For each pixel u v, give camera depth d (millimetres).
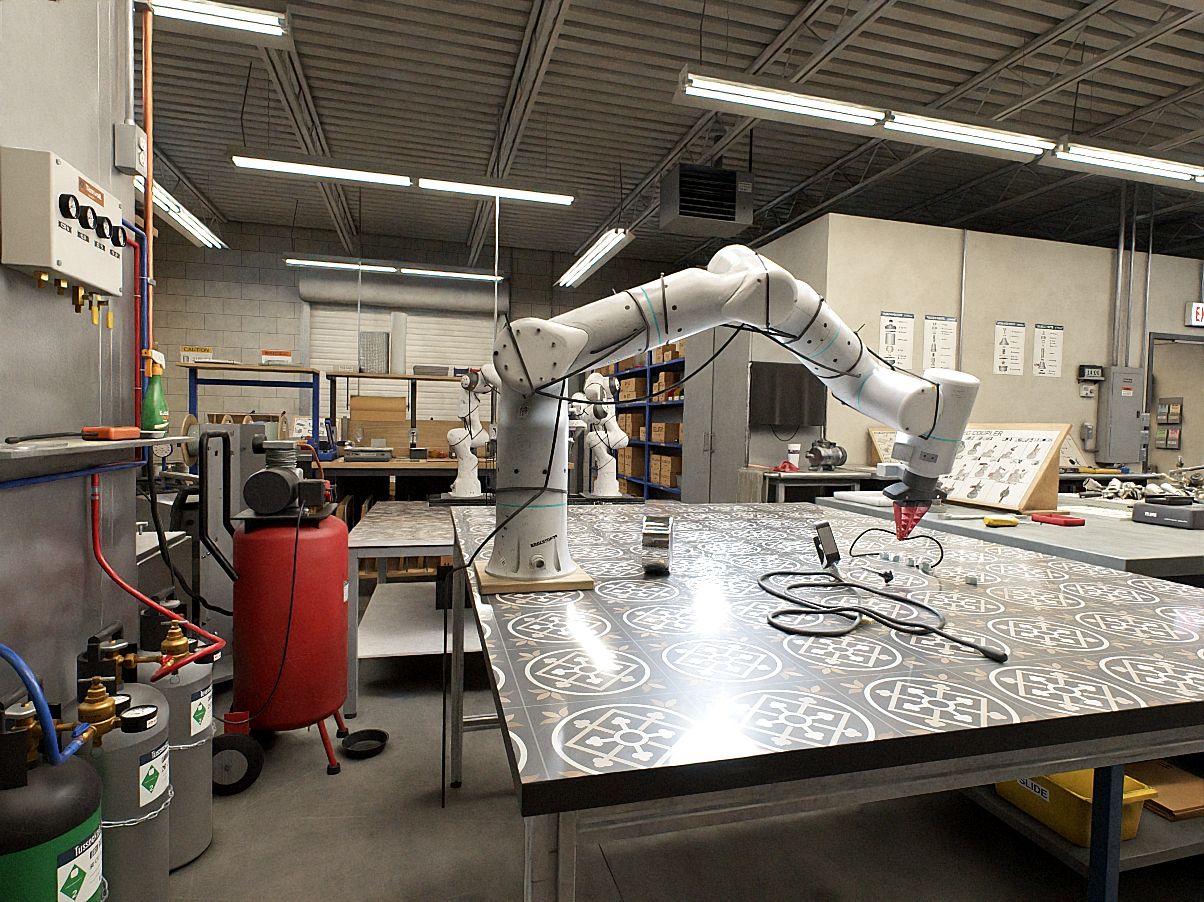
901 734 597
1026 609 1030
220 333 8141
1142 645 866
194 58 4488
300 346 8392
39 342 1342
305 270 8011
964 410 1227
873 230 4862
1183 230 7710
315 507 2161
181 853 1697
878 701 669
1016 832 1936
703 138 5534
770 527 1816
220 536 2834
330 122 5365
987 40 4042
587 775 516
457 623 2090
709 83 3340
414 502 3776
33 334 1320
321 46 4296
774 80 3436
